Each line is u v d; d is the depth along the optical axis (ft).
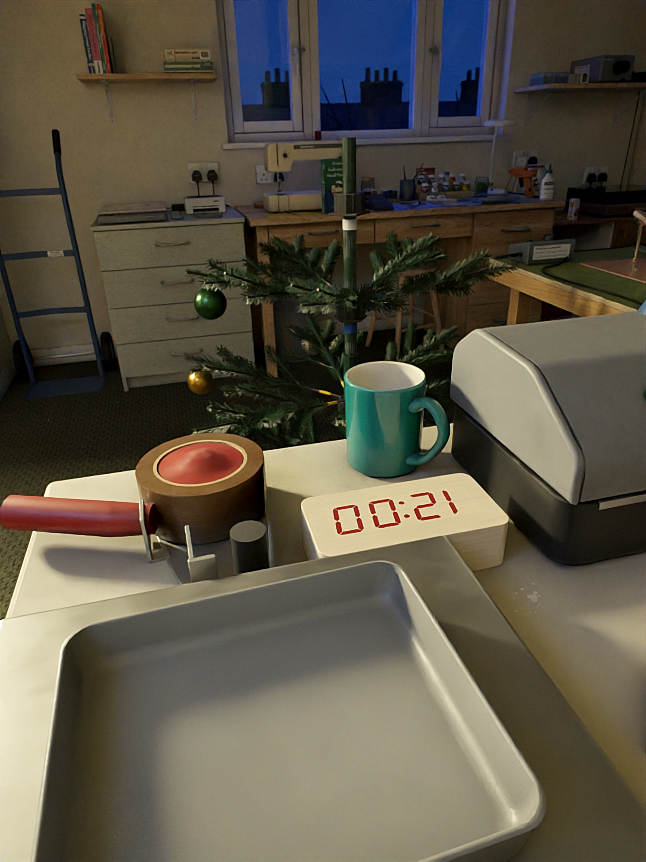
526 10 9.620
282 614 1.114
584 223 9.848
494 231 9.035
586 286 4.327
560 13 9.772
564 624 1.315
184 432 7.638
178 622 1.059
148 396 8.746
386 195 9.471
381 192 9.595
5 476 6.746
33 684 1.025
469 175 10.560
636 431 1.371
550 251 5.089
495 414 1.640
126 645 1.043
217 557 1.547
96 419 8.068
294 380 4.139
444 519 1.461
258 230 8.202
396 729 0.911
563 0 9.697
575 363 1.466
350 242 3.533
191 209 8.655
